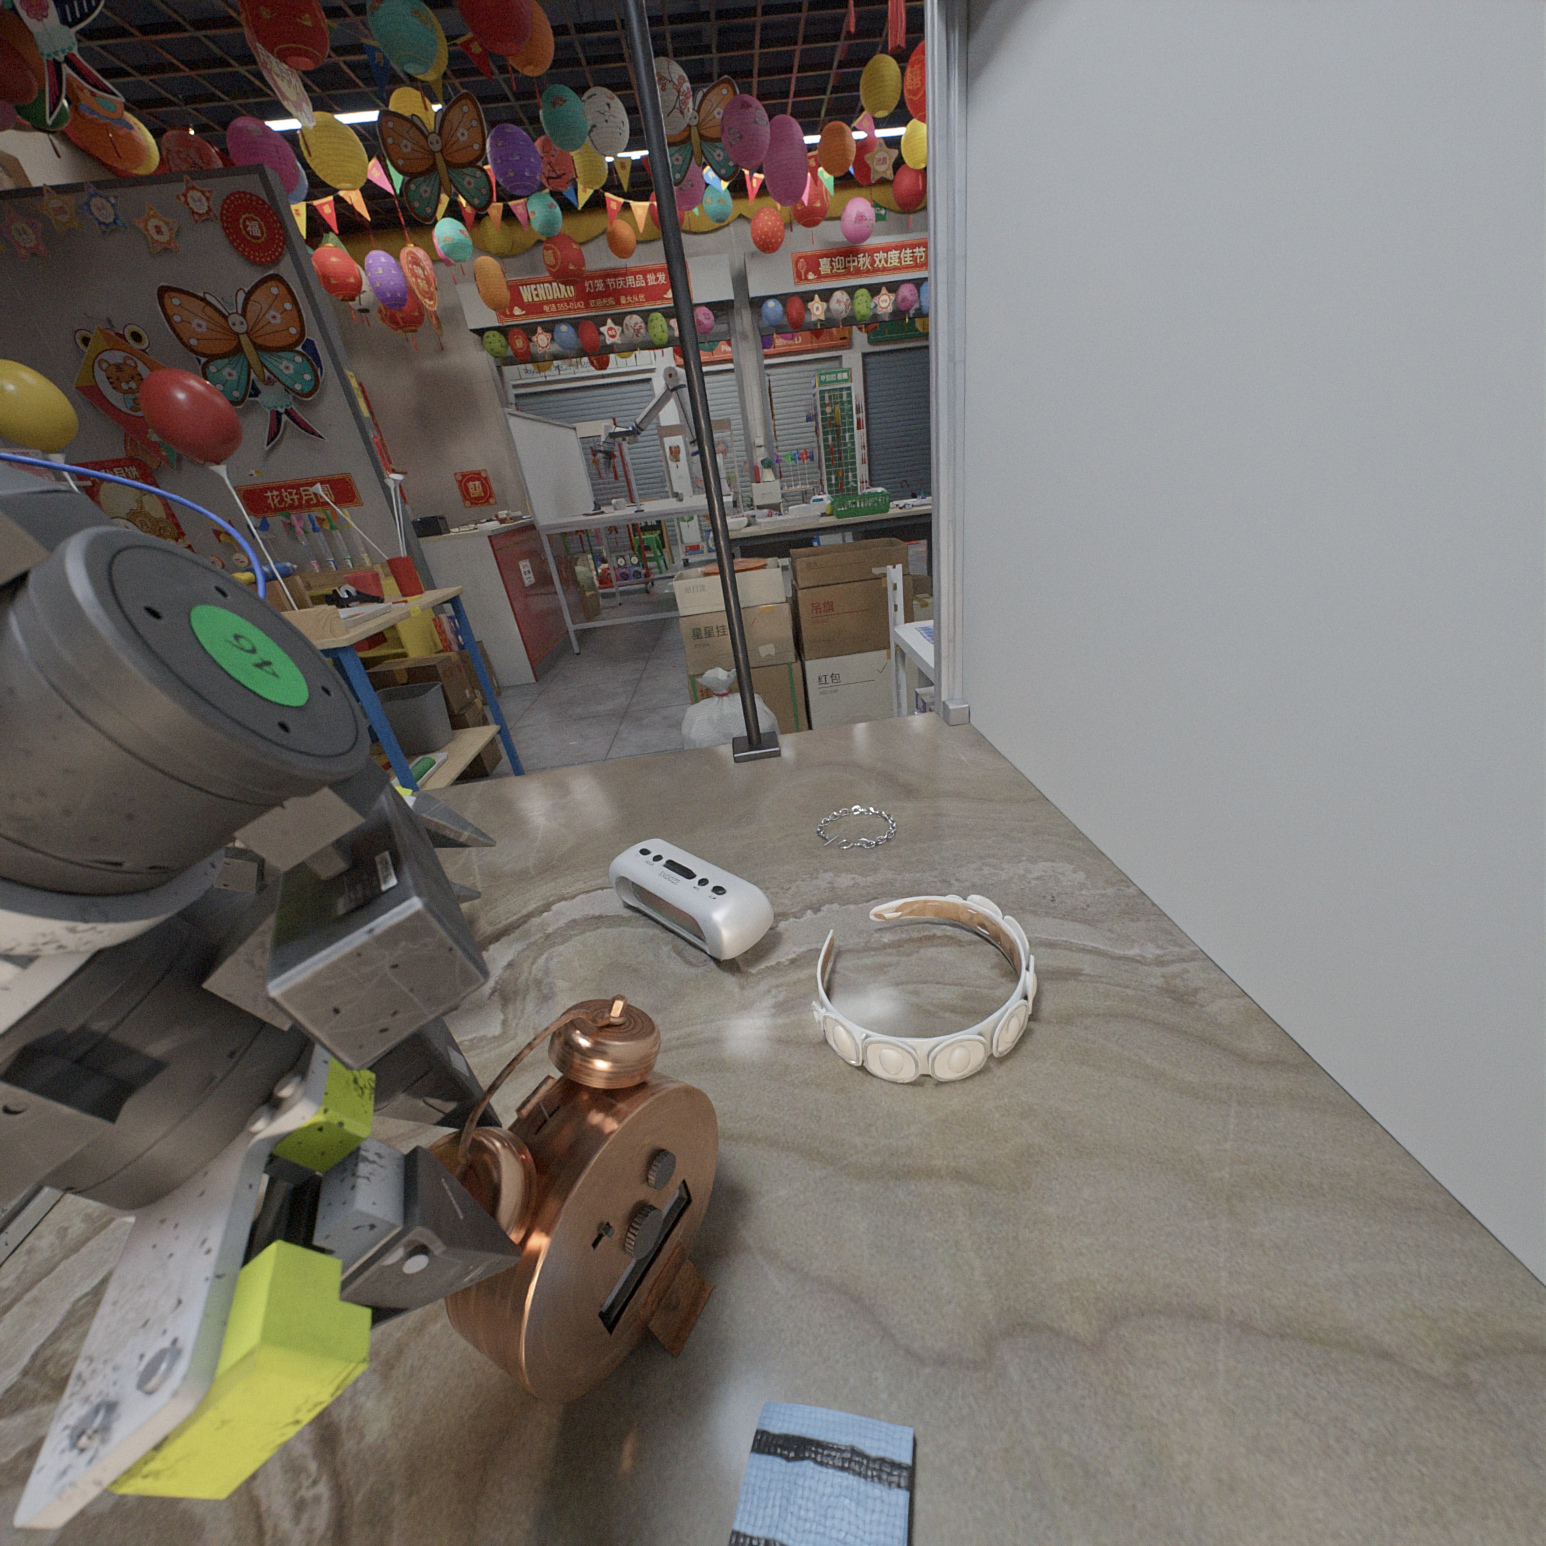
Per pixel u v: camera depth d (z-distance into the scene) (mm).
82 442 3095
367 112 3812
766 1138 347
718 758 809
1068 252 454
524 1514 229
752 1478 226
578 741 2988
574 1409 254
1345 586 290
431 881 147
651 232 5696
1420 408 248
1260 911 373
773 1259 294
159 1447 103
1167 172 353
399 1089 213
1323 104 265
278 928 132
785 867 576
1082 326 452
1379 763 287
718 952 449
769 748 790
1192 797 417
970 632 767
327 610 1615
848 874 556
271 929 150
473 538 3588
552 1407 255
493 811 746
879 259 5778
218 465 1444
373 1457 248
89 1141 122
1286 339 299
